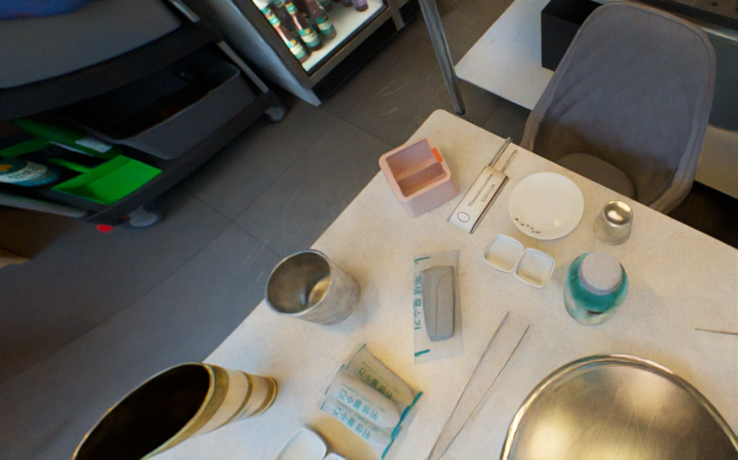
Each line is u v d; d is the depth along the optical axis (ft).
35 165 5.072
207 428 1.768
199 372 1.862
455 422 2.003
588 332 2.172
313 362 2.192
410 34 7.134
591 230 2.467
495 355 2.146
